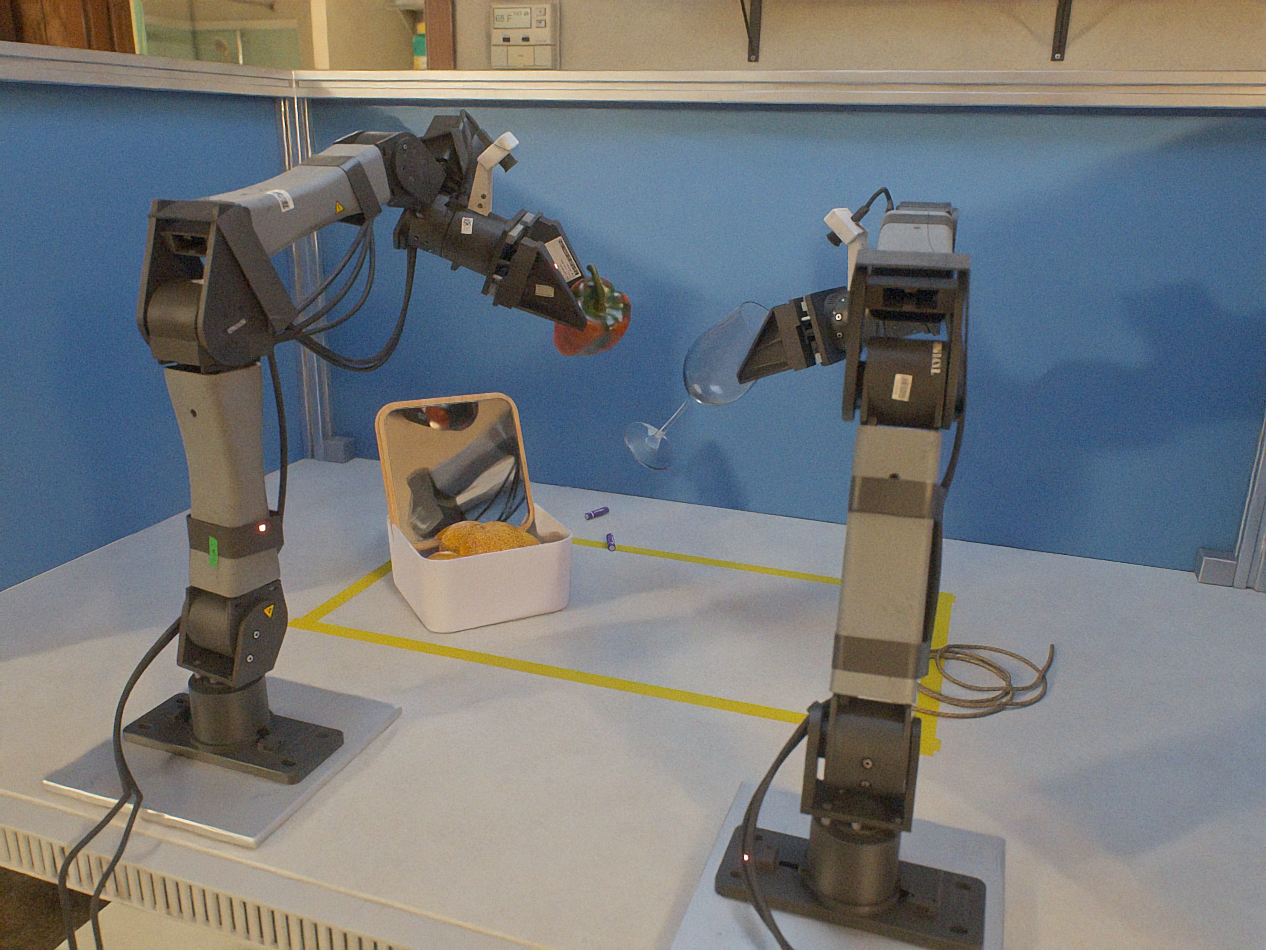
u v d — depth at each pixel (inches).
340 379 68.98
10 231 47.38
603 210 59.54
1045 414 54.64
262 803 33.63
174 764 35.58
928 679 43.00
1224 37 64.49
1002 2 68.22
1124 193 50.47
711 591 50.90
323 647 44.62
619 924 29.35
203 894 31.05
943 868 31.29
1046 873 31.76
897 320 31.02
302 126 63.25
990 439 55.96
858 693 28.58
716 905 29.59
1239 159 48.48
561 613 48.24
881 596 29.07
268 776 34.84
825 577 52.78
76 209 50.57
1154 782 36.40
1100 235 51.35
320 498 62.52
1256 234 49.12
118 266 53.39
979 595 51.09
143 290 32.43
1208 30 64.68
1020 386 54.66
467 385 65.86
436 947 28.54
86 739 37.61
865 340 40.55
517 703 40.57
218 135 58.89
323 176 35.01
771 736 38.70
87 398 52.56
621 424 63.04
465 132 38.93
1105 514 55.08
